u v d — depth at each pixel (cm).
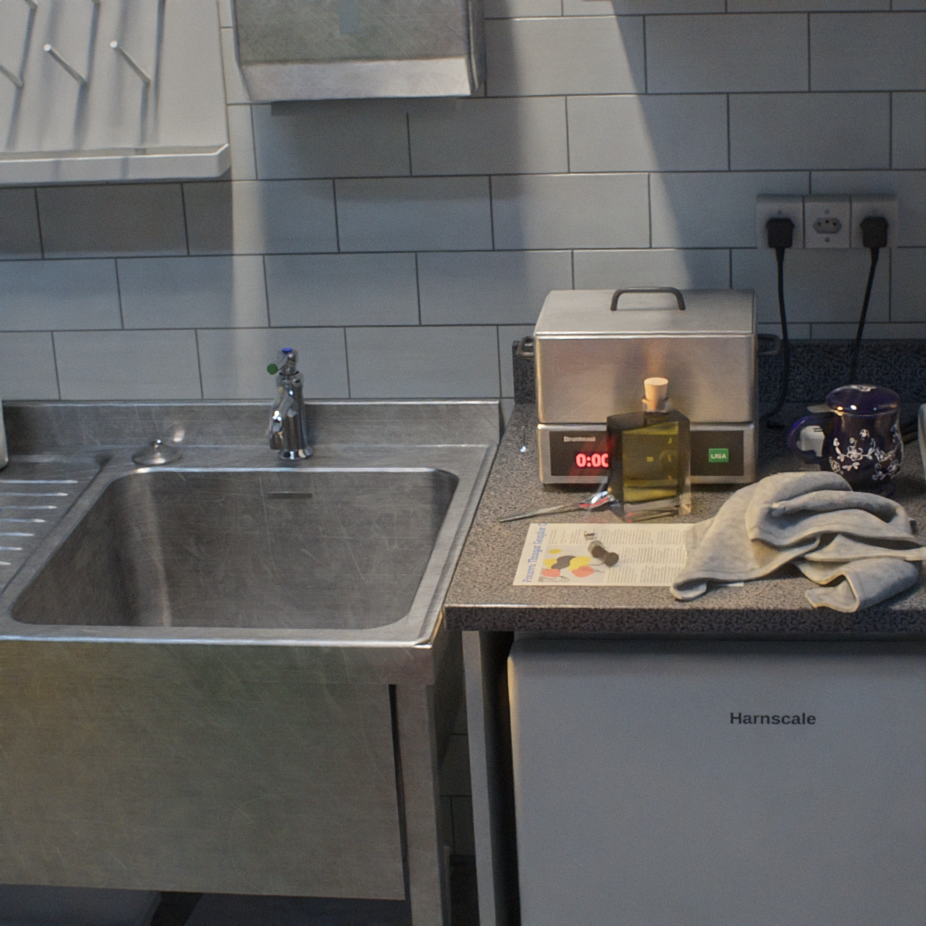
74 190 277.1
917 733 219.3
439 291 275.8
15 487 276.7
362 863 236.1
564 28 261.4
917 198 263.3
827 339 270.6
